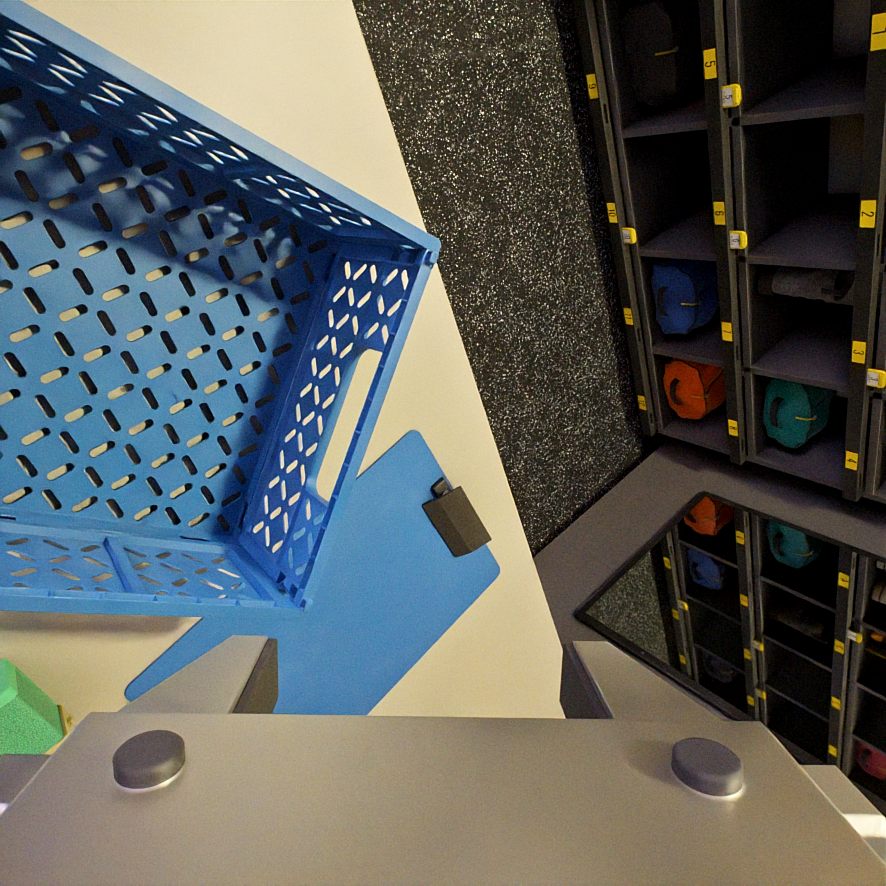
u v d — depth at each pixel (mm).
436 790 55
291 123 431
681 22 1311
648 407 1901
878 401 1360
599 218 1675
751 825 52
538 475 1842
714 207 1367
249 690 108
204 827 50
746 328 1507
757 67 1229
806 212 1483
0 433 385
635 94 1455
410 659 657
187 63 385
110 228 387
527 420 1745
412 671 668
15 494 400
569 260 1657
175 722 63
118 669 475
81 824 50
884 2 966
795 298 1587
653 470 1980
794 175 1418
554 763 59
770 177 1366
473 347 1554
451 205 1395
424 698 693
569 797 55
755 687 1327
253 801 53
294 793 54
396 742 61
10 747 405
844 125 1423
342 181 464
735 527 1679
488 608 712
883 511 1594
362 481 553
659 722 65
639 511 1859
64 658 449
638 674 115
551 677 831
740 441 1696
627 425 2026
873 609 1382
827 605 1423
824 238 1353
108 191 381
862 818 77
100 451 422
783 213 1438
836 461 1618
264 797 54
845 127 1424
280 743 61
